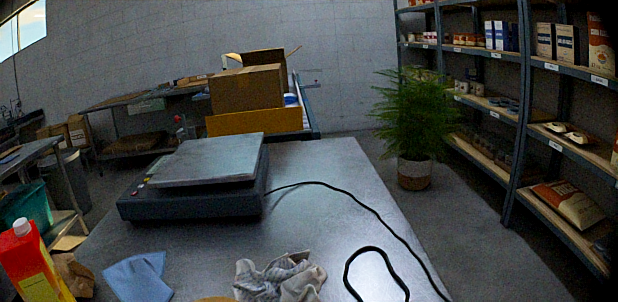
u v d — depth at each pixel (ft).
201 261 1.760
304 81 11.843
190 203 2.097
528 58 4.056
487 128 8.058
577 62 2.958
